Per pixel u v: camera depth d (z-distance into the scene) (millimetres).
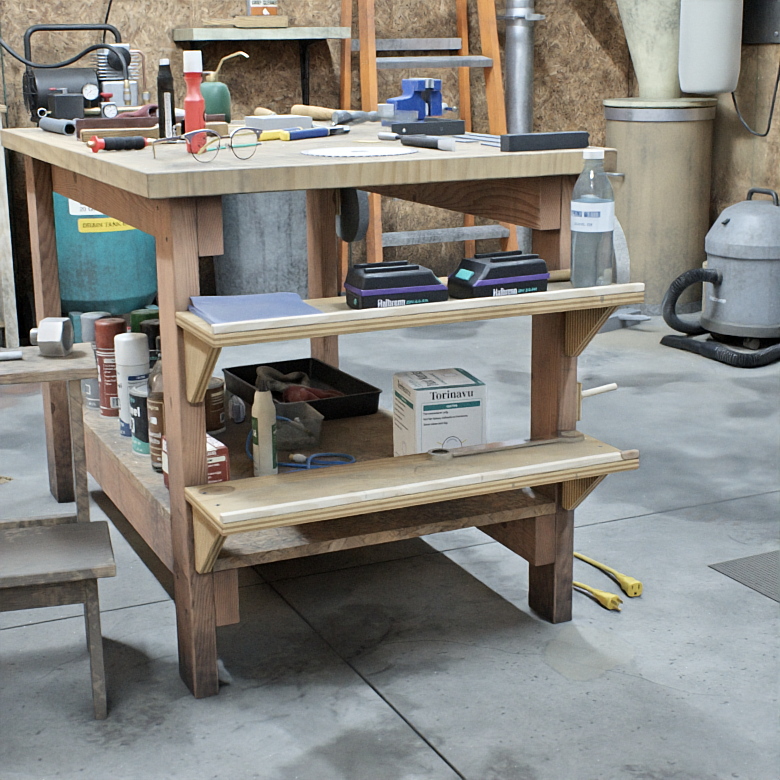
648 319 4650
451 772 1881
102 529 2109
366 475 2059
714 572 2573
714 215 5139
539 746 1947
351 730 2000
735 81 4658
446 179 2042
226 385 3056
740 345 4471
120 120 2536
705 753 1921
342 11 4920
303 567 2626
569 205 2186
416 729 2003
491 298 1957
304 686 2139
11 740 1982
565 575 2340
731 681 2135
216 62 4798
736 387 3934
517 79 5097
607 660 2214
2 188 4158
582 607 2423
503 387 3970
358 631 2337
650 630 2324
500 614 2398
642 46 4850
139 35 4668
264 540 2140
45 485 3137
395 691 2118
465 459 2131
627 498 2995
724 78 4619
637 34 4841
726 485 3073
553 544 2316
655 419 3614
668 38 4801
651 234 4910
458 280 2003
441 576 2573
